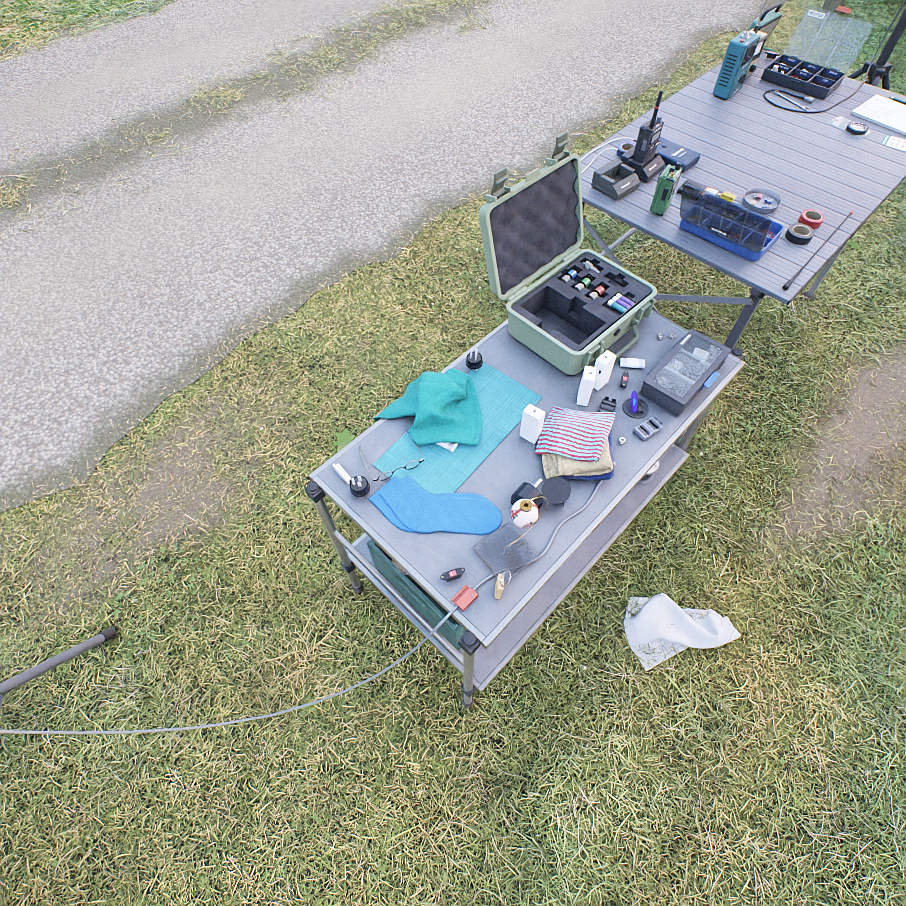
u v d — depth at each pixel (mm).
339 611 1630
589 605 1634
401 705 1496
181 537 1769
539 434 1210
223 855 1324
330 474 1188
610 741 1438
